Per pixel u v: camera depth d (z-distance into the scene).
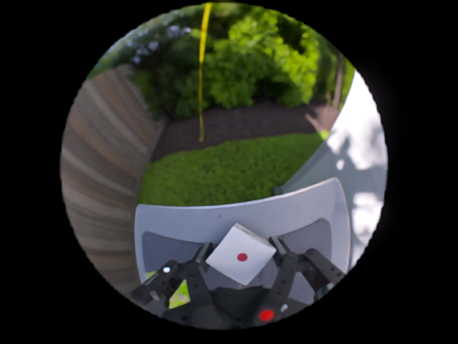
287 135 1.030
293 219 0.109
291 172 0.825
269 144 1.029
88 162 0.311
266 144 1.036
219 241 0.118
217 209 0.144
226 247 0.071
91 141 0.335
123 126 0.798
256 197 0.792
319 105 1.319
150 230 0.139
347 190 0.123
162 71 1.022
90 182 0.320
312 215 0.100
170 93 1.485
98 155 0.452
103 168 0.516
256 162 0.964
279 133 1.091
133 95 0.850
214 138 1.256
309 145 0.892
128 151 0.918
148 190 1.072
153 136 1.463
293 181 0.505
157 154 1.399
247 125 1.262
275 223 0.114
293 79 0.799
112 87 0.410
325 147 0.221
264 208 0.129
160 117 1.668
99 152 0.461
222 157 1.067
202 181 0.957
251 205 0.136
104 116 0.458
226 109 1.600
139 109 1.066
